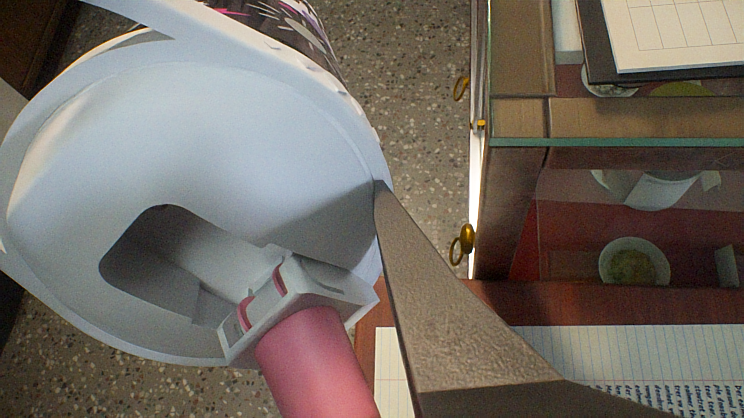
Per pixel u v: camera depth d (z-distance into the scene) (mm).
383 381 435
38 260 92
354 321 120
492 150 274
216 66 93
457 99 1183
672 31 267
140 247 108
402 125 1427
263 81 96
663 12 273
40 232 86
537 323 440
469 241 573
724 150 259
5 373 1279
